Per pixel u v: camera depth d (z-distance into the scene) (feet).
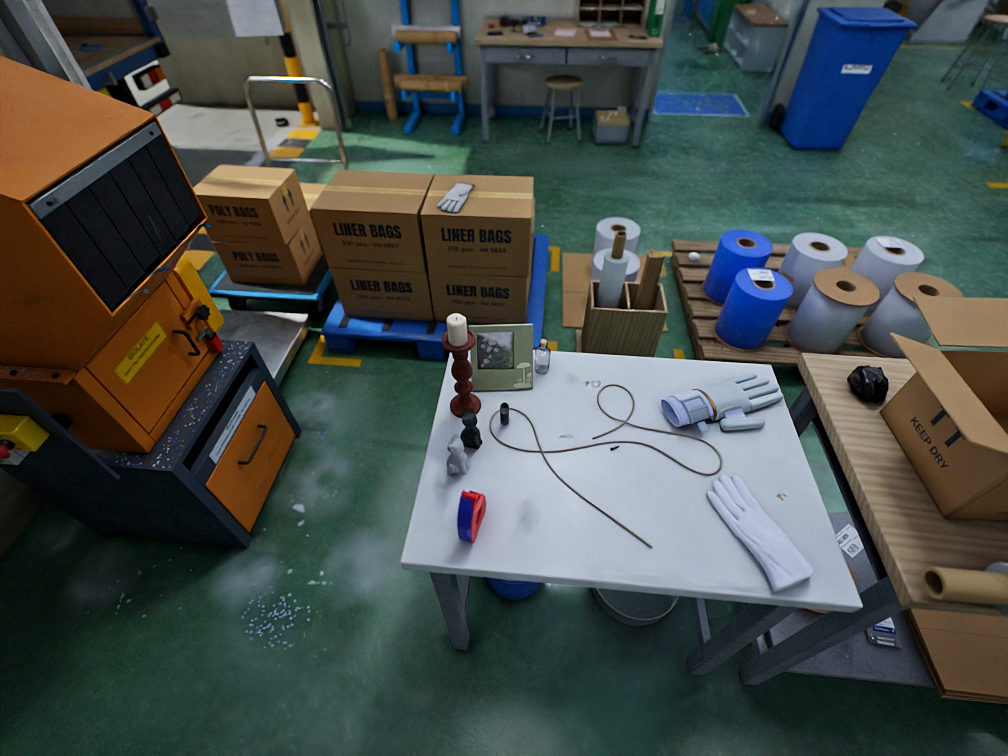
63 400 4.149
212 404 5.123
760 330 7.205
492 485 3.393
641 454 3.556
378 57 13.907
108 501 5.263
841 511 6.210
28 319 3.495
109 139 3.300
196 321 5.173
